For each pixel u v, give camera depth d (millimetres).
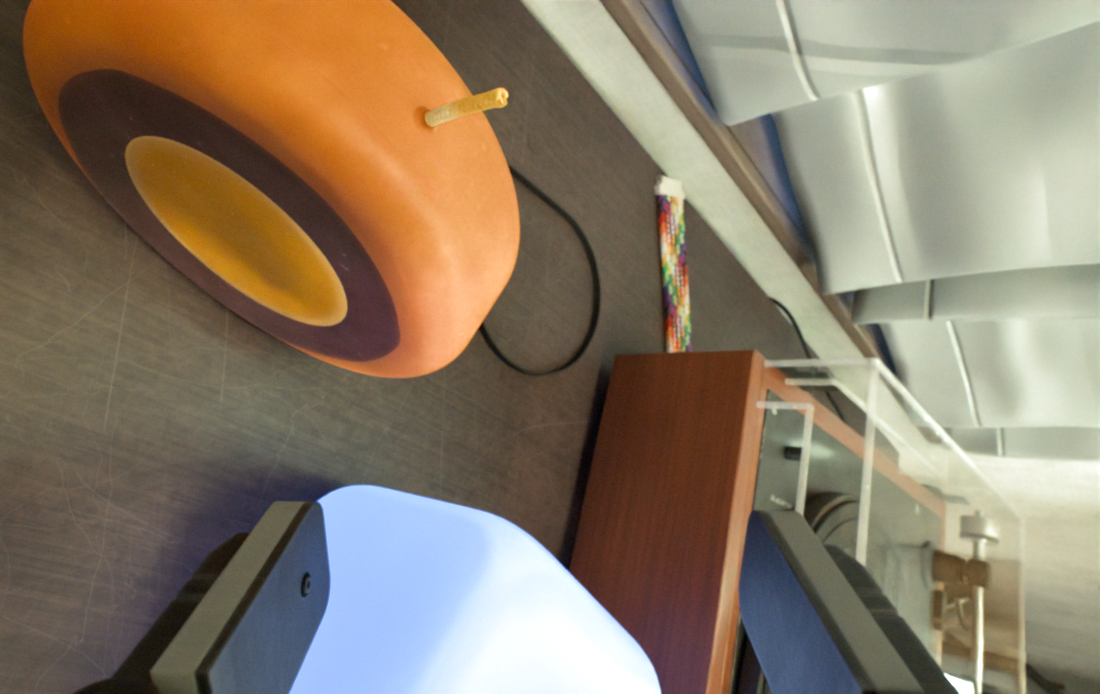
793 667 85
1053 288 436
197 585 88
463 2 283
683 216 396
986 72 363
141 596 183
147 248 189
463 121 125
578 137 334
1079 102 343
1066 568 1092
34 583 166
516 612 142
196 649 72
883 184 417
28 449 167
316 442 223
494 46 295
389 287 134
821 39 328
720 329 429
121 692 65
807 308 595
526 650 142
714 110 409
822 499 302
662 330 379
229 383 204
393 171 113
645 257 371
